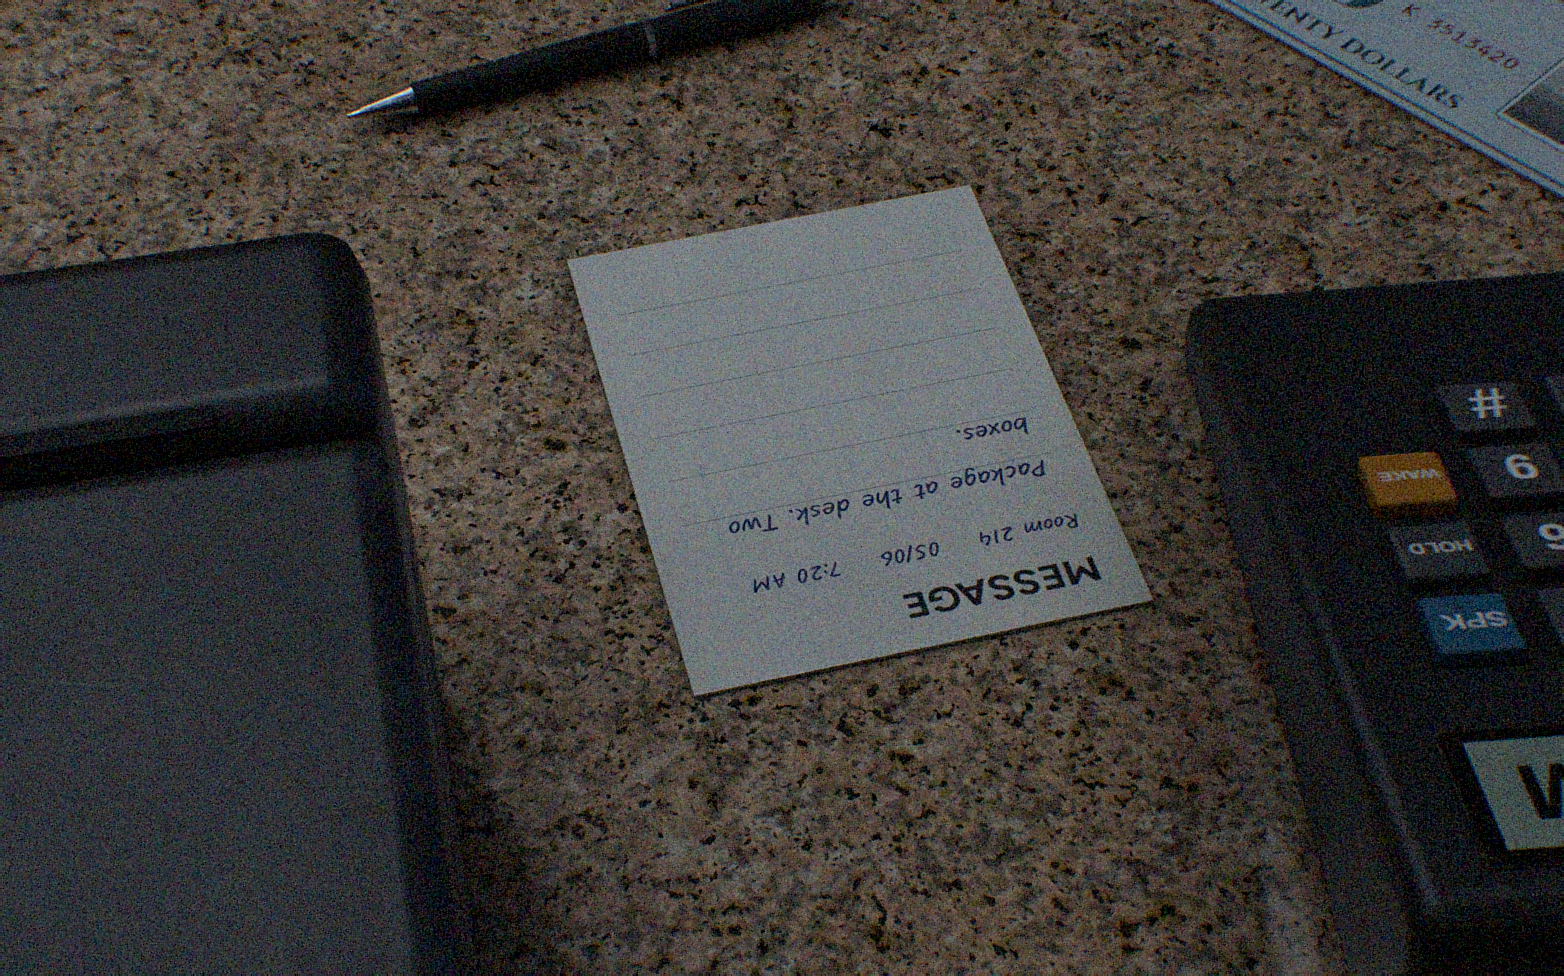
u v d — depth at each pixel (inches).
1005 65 28.79
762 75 28.76
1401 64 28.57
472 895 22.26
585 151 28.05
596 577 24.39
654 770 23.02
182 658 17.21
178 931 15.92
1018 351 26.03
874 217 27.27
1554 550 22.02
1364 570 22.14
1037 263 26.86
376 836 16.31
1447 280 25.40
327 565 17.67
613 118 28.37
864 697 23.47
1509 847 19.63
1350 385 24.12
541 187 27.71
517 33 29.28
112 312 19.21
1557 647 21.27
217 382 18.75
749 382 25.84
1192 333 25.18
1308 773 22.00
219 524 17.92
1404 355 24.45
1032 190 27.54
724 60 28.93
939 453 25.21
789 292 26.61
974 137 28.07
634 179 27.76
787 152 27.98
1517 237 26.95
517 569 24.47
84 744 16.79
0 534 17.90
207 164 28.03
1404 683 21.08
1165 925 21.96
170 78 28.90
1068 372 25.90
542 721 23.38
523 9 29.54
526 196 27.63
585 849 22.52
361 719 16.87
